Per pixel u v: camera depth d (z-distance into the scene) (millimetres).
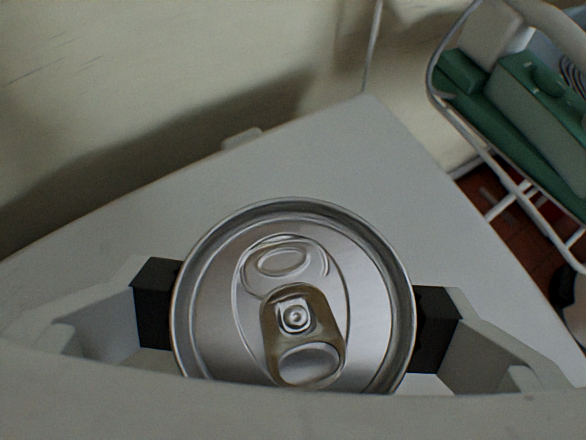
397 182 351
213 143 493
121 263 297
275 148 360
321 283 85
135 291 77
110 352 75
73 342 58
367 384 79
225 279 83
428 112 787
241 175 344
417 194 346
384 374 81
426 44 564
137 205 323
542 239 1310
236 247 85
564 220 1359
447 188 351
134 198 326
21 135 309
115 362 77
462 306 84
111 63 312
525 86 308
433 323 80
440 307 83
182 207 325
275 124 534
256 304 82
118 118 369
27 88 277
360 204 337
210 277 83
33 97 288
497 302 300
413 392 264
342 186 344
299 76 475
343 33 448
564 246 317
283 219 91
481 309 297
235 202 330
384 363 83
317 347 81
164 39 324
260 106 483
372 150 367
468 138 372
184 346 77
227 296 82
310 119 380
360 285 85
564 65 433
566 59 437
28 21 233
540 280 1229
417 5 470
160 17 302
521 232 1318
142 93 361
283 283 84
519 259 1264
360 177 350
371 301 84
